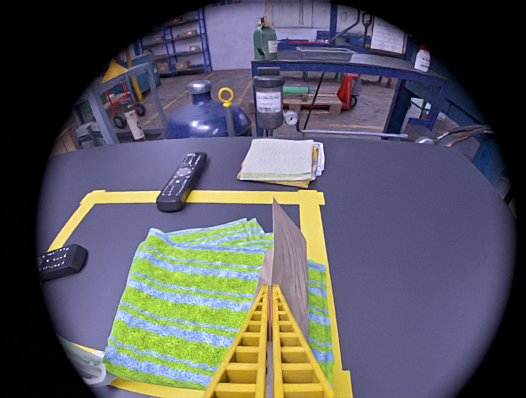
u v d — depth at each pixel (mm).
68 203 409
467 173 461
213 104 820
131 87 3463
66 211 391
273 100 643
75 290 270
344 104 2688
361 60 681
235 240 304
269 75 617
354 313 250
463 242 319
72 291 269
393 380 200
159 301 228
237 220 360
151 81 906
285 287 167
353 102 2773
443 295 260
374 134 782
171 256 271
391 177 441
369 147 533
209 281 247
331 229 342
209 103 818
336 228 344
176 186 392
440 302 254
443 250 309
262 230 325
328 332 223
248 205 385
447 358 208
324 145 539
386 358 215
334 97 2749
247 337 86
